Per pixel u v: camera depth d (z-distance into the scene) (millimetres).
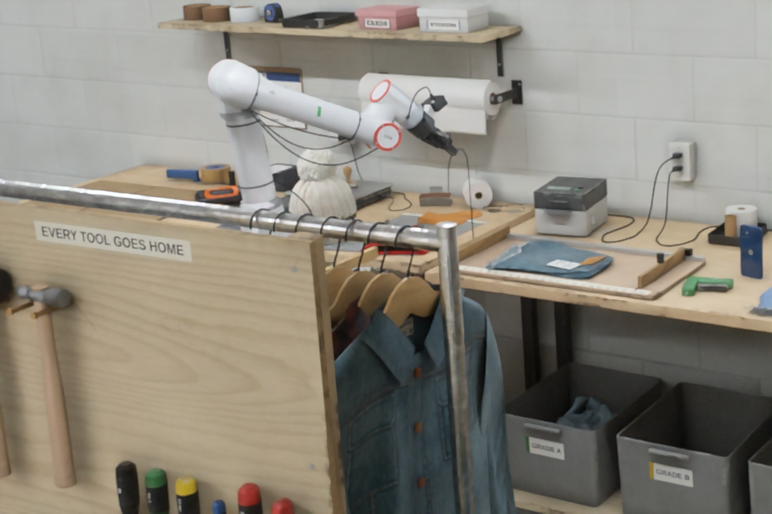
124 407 2108
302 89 5128
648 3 4346
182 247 1967
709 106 4324
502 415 2513
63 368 2156
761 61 4203
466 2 4683
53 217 2086
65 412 2134
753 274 3874
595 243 4180
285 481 1975
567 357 4742
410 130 4096
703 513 3948
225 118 3871
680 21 4306
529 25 4581
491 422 2473
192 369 2016
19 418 2236
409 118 4061
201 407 2025
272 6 4926
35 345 2176
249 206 3943
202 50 5333
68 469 2149
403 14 4640
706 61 4293
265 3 5123
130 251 2022
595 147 4565
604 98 4504
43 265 2122
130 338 2066
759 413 4276
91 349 2114
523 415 4372
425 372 2270
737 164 4323
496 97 4551
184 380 2030
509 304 4893
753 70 4223
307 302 1874
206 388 2011
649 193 4504
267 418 1964
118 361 2091
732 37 4232
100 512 2192
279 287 1893
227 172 5191
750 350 4456
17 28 5807
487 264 4053
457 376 2206
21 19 5783
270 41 5154
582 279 3895
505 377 4978
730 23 4225
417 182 4969
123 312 2060
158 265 2000
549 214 4351
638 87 4433
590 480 4114
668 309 3694
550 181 4463
